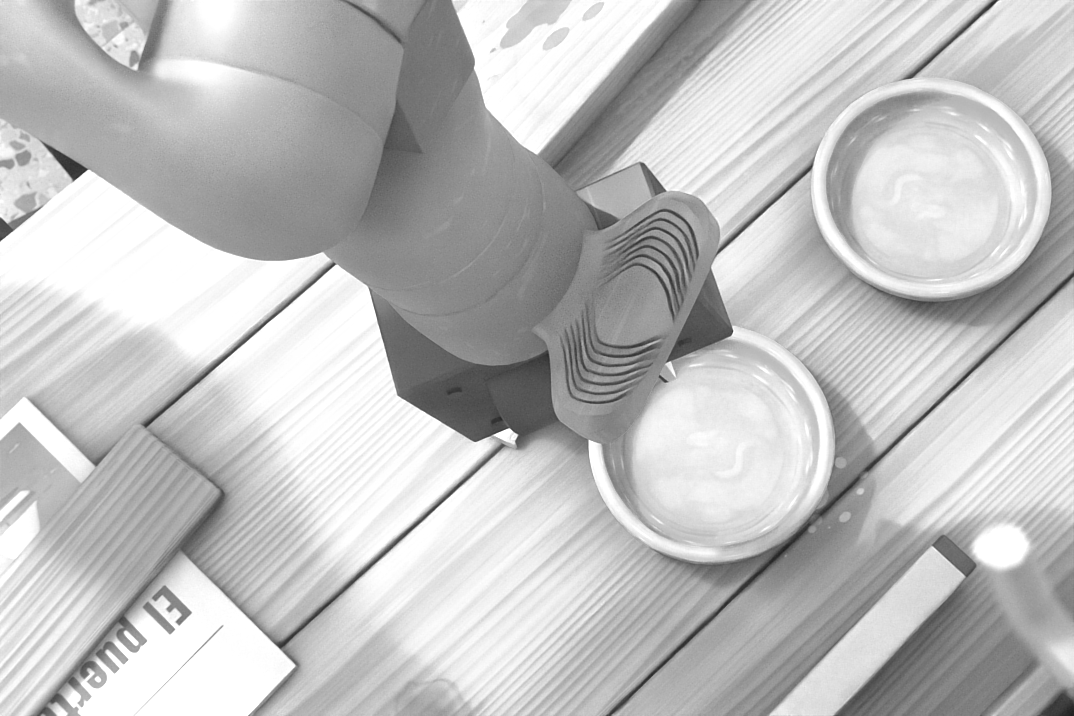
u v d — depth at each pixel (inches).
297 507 35.82
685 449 35.33
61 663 34.43
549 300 23.51
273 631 35.07
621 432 23.56
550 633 34.71
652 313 23.22
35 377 37.04
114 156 17.90
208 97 17.59
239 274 37.47
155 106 17.38
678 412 35.56
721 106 37.97
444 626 34.89
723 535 34.69
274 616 35.16
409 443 36.09
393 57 18.72
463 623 34.88
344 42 18.09
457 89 20.11
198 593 35.12
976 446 35.33
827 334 36.25
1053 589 34.36
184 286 37.46
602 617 34.75
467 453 35.95
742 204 37.24
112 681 34.69
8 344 37.31
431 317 23.07
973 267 36.09
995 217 36.44
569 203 23.68
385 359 36.68
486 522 35.48
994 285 35.40
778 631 34.45
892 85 36.57
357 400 36.44
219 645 34.78
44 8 17.28
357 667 34.75
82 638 34.55
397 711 34.44
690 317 26.11
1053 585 34.39
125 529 35.18
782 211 37.14
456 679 34.55
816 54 38.21
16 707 34.22
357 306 37.08
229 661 34.67
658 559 35.03
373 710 34.47
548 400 25.97
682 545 33.89
